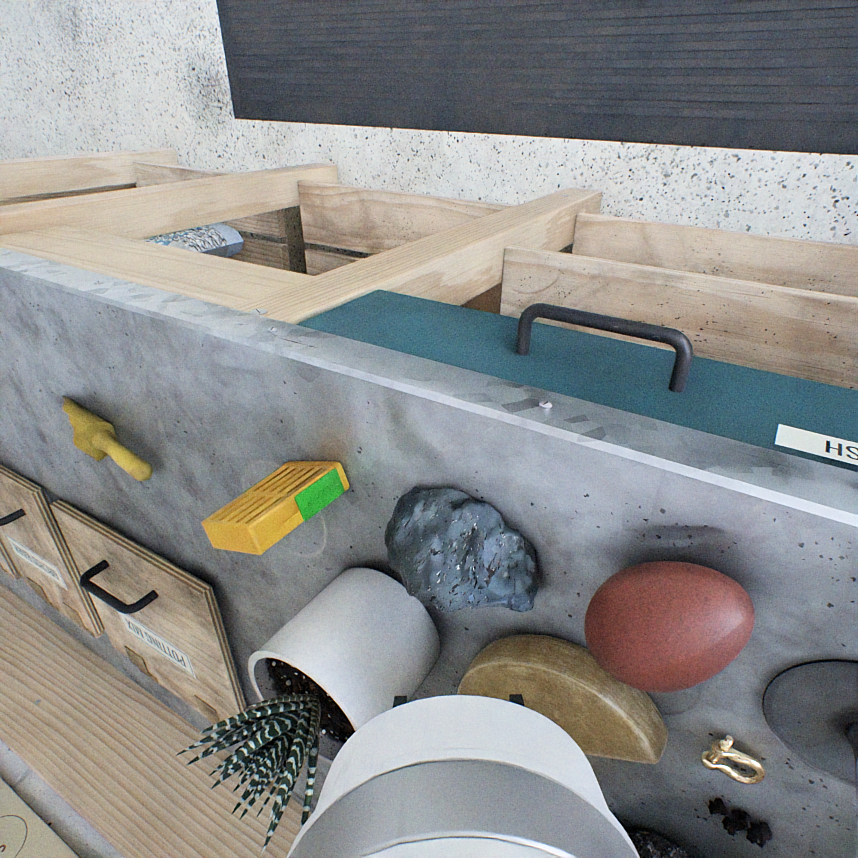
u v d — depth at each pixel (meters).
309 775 0.345
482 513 0.330
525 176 1.122
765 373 0.400
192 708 0.828
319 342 0.378
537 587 0.336
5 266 0.518
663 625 0.246
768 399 0.367
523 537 0.327
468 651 0.413
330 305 0.507
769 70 0.862
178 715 0.879
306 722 0.356
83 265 0.615
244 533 0.338
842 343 0.617
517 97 1.060
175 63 1.442
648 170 1.007
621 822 0.412
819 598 0.257
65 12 1.558
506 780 0.105
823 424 0.341
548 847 0.091
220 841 0.735
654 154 0.992
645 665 0.250
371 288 0.550
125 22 1.465
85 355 0.509
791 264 0.844
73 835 0.762
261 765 0.328
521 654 0.349
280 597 0.526
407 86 1.157
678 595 0.248
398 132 1.217
